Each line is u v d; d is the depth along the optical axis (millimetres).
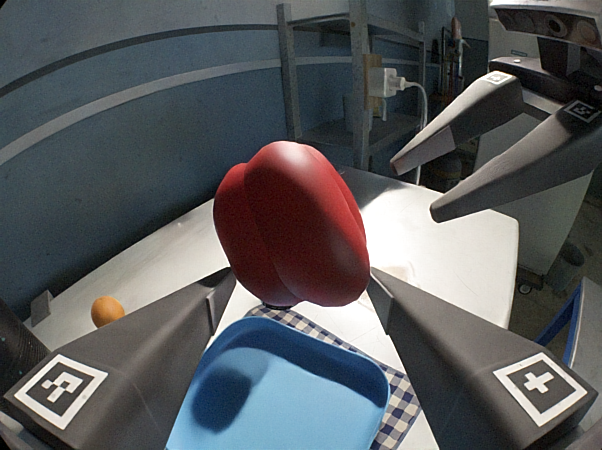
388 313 95
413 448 154
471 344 52
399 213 449
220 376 226
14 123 229
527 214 954
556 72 91
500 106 132
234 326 259
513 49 665
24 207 290
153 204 535
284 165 110
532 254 1003
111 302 254
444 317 70
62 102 297
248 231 113
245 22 530
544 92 108
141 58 388
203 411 193
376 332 264
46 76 249
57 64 257
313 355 244
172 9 382
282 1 576
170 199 567
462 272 319
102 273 361
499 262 323
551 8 61
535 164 85
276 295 118
